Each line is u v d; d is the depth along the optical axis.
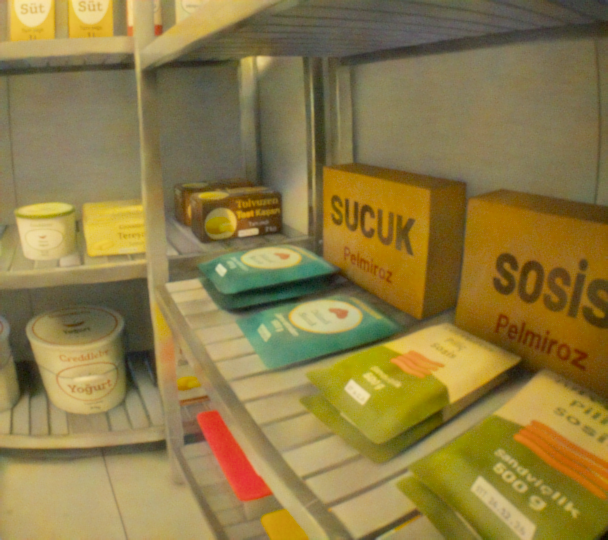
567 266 0.349
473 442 0.238
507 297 0.438
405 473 0.296
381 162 0.896
